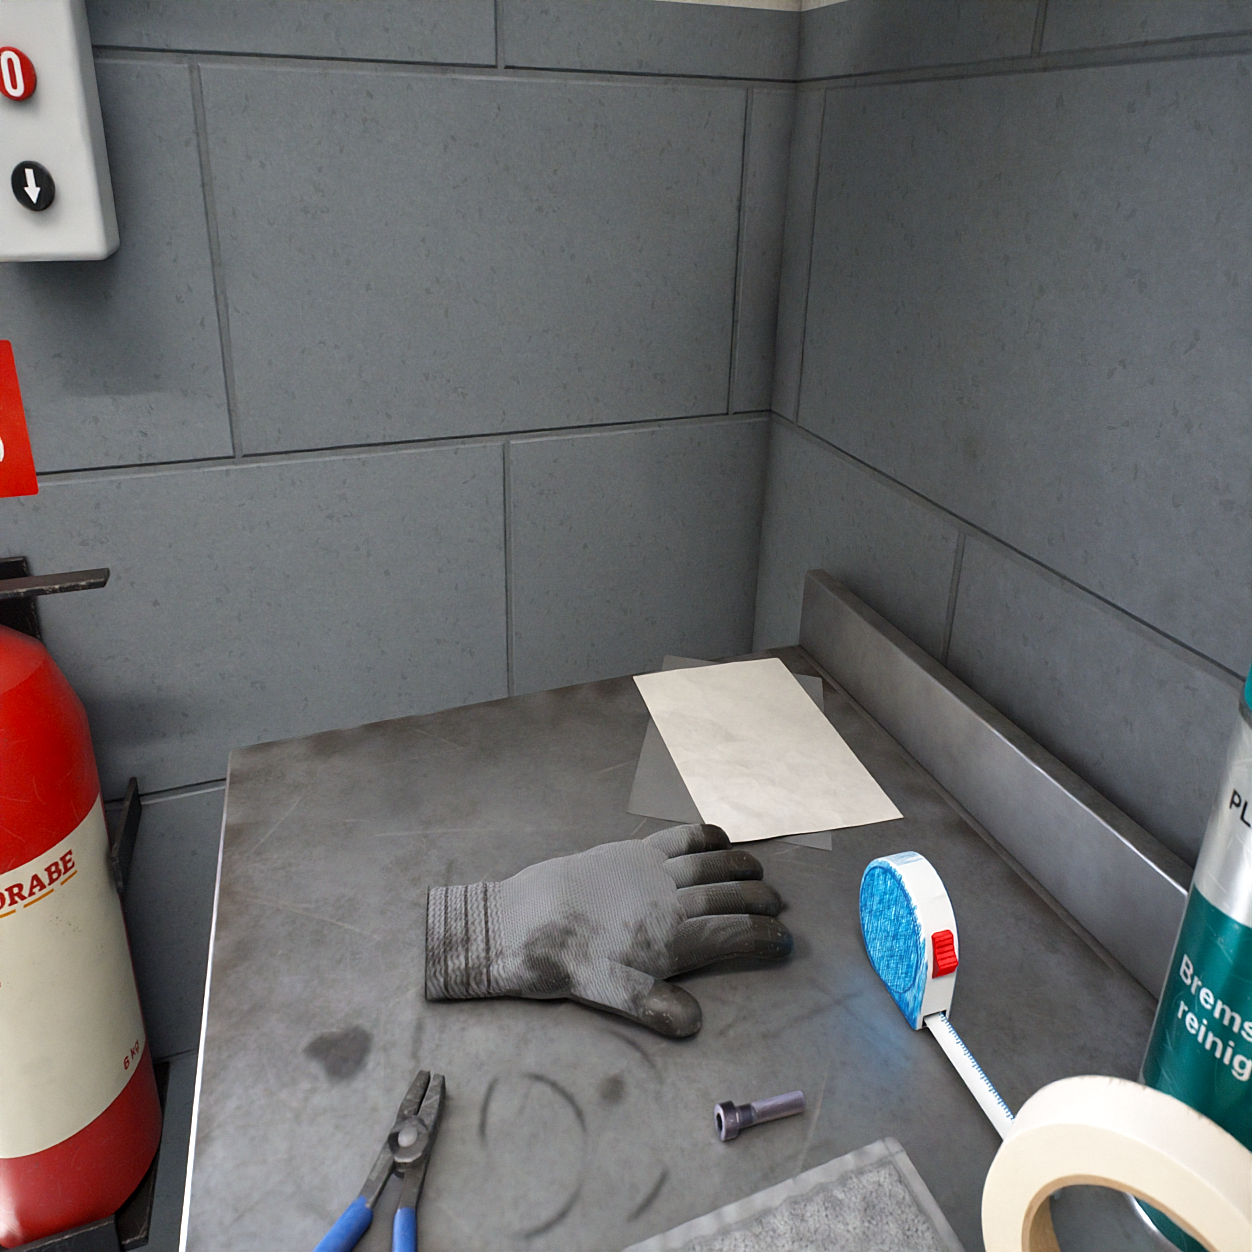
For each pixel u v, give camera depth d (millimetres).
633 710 722
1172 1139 282
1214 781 480
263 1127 412
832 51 758
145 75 647
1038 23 550
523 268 782
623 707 725
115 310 685
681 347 857
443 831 591
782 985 488
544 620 896
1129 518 517
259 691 816
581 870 514
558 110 753
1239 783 327
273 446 755
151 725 791
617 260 810
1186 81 463
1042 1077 442
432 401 790
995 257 600
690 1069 442
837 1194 386
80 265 668
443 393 791
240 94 671
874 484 752
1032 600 594
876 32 700
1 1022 657
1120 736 535
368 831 590
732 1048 453
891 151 695
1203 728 484
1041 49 549
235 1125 413
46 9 568
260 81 672
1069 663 568
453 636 866
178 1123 926
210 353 717
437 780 638
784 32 799
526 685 911
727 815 608
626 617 928
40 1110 691
